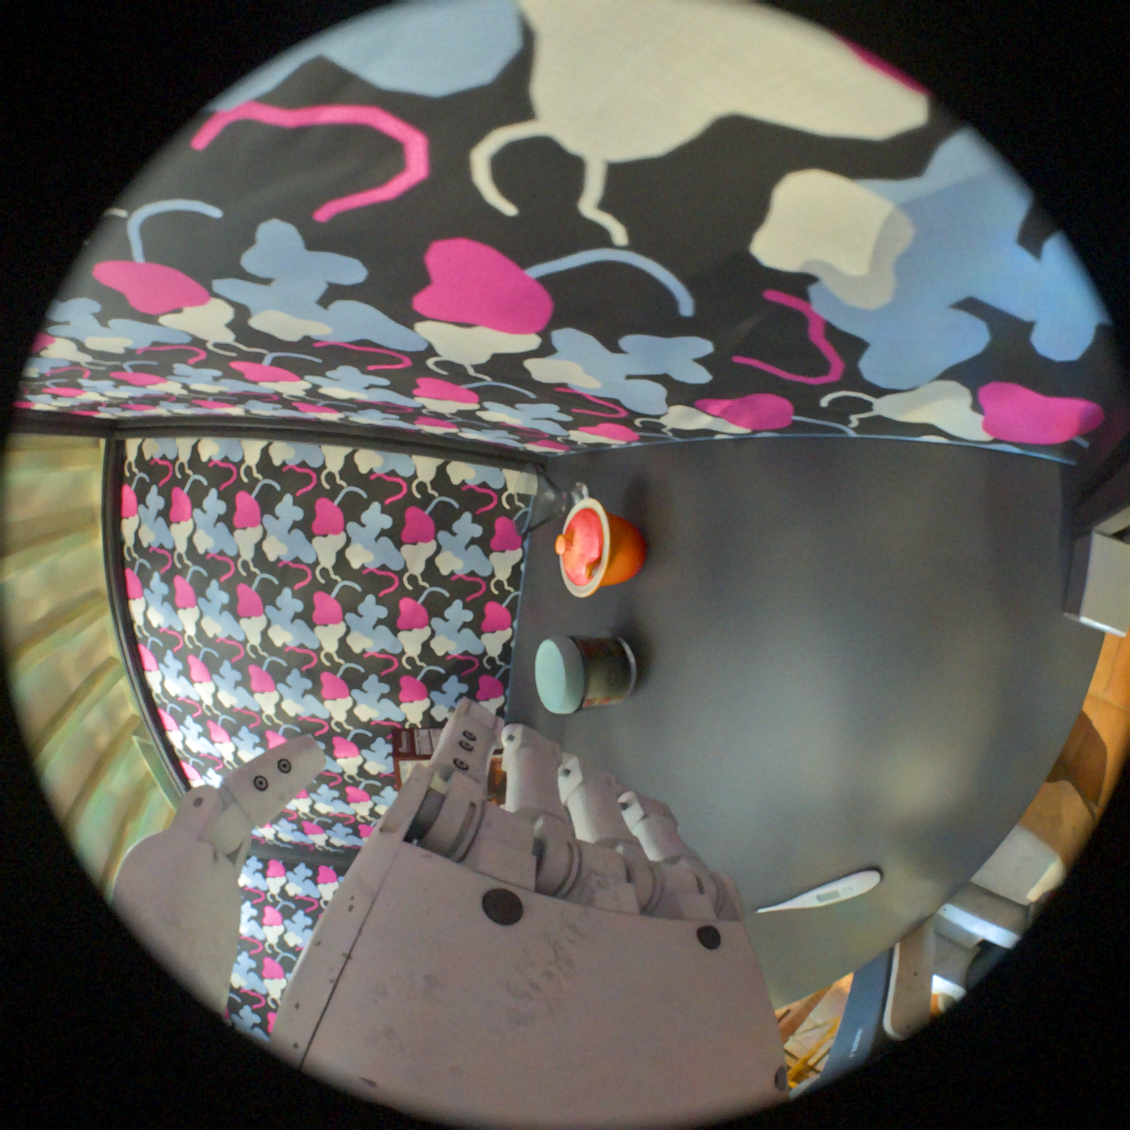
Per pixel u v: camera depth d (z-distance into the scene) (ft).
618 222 0.215
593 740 1.412
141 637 1.024
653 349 0.484
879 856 0.337
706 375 0.534
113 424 0.603
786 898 0.478
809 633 0.653
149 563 1.051
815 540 0.661
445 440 1.834
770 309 0.290
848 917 0.309
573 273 0.313
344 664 1.909
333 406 1.107
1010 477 0.250
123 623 0.869
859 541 0.562
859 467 0.560
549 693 1.166
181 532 1.187
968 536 0.342
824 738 0.565
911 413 0.358
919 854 0.258
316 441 1.485
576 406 0.913
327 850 1.969
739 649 0.827
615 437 1.246
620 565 1.115
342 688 1.923
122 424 0.670
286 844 1.743
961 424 0.290
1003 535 0.272
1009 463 0.249
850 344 0.285
